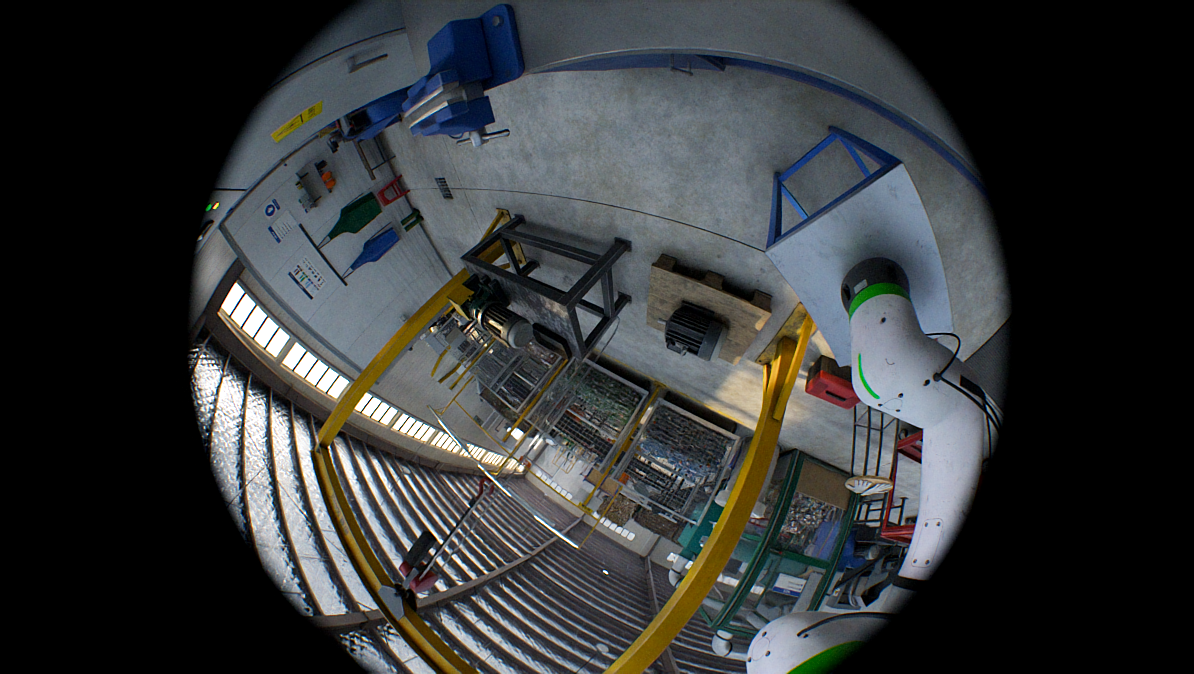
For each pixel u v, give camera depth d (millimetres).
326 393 6897
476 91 234
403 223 2943
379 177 2434
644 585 14817
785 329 1199
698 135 784
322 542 2297
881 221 214
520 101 1019
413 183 2519
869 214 225
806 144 549
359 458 7166
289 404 4909
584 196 1383
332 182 1751
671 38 128
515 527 14764
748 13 72
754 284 1158
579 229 1630
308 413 5956
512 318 1309
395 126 1705
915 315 176
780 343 1242
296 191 1357
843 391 981
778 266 416
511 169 1503
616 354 2753
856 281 290
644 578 16130
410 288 3800
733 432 2279
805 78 306
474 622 3906
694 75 587
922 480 113
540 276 2433
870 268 261
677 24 112
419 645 344
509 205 1837
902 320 180
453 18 147
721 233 1076
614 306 1735
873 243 247
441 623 2910
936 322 198
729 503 828
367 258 2770
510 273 1408
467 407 16240
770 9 58
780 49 87
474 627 3585
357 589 2026
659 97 730
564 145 1157
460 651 2321
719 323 1265
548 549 14377
